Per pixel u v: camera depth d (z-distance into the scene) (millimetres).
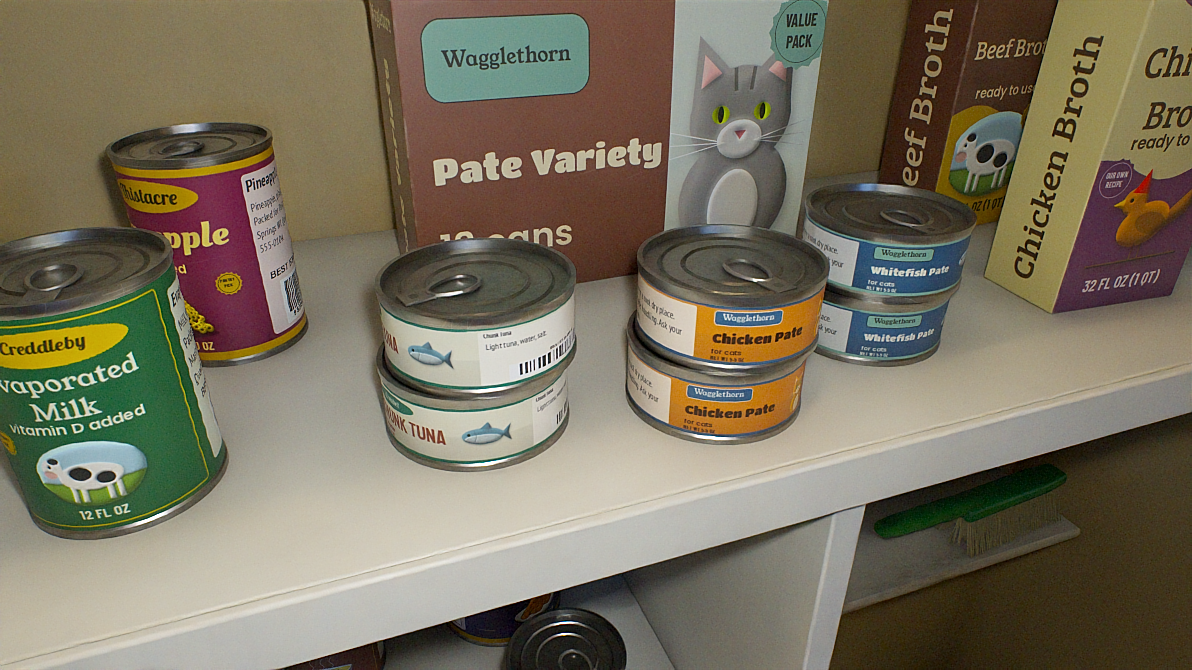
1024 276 486
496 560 298
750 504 336
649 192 496
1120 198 440
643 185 492
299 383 400
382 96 483
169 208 372
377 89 551
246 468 339
